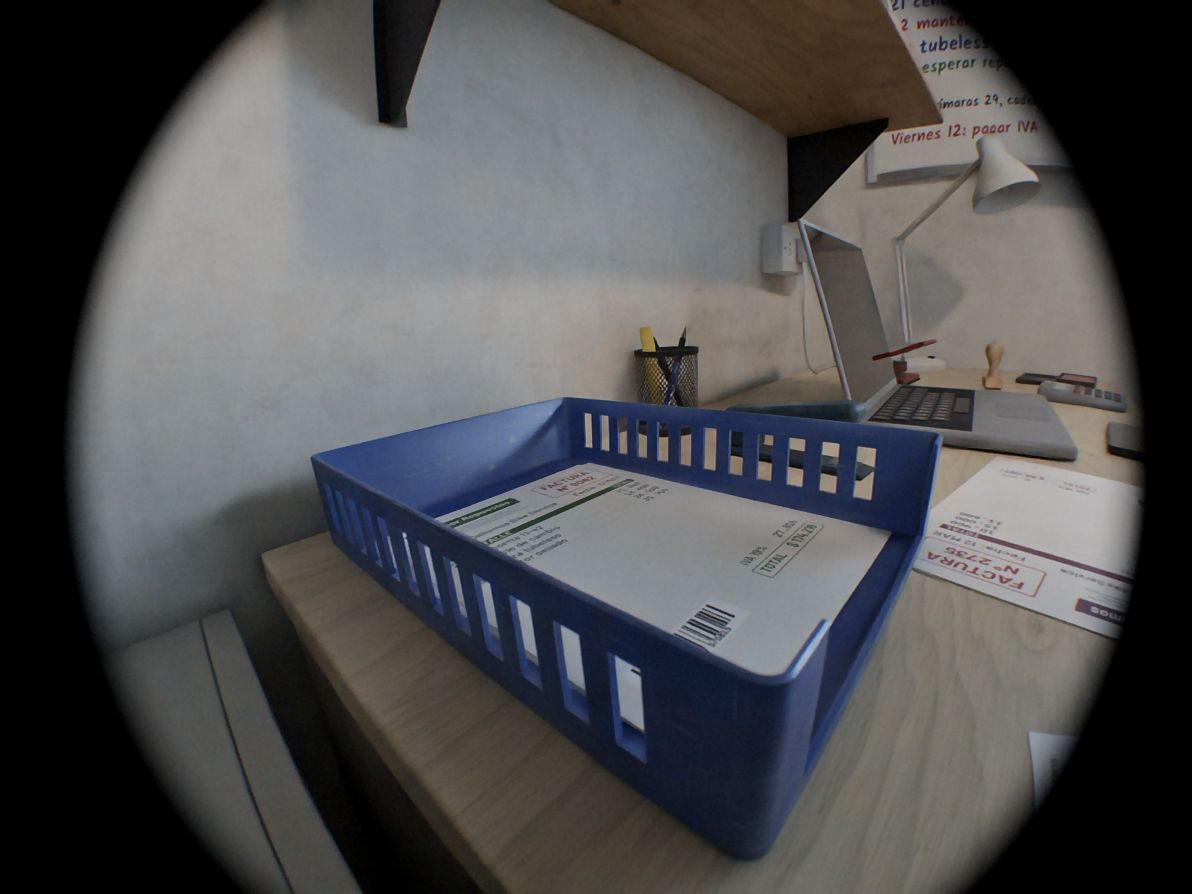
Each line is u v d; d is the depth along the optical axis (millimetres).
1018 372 949
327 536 358
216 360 310
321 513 381
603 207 573
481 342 473
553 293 533
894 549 273
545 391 543
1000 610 214
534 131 483
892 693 176
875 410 581
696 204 716
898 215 1098
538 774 156
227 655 267
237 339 319
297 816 169
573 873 123
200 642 278
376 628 242
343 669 211
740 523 319
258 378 333
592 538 312
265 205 318
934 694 172
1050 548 260
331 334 369
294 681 376
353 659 218
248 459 335
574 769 158
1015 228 931
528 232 497
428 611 229
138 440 279
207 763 188
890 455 295
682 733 121
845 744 157
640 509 354
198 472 310
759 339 931
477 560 176
